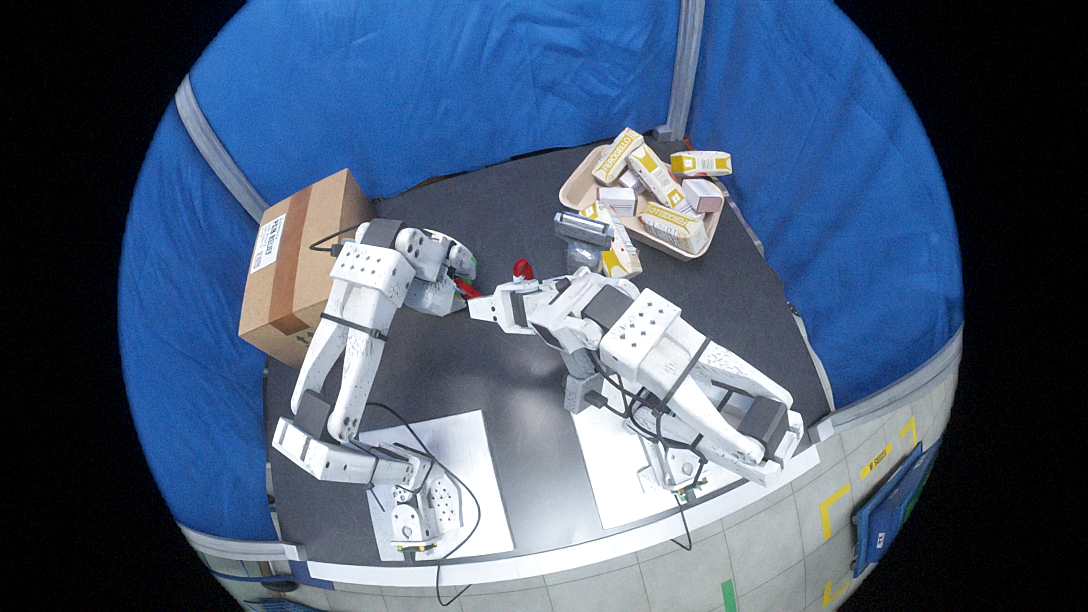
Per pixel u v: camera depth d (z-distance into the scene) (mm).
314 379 217
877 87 164
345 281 225
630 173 552
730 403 240
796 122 339
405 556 297
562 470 410
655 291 507
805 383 415
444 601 959
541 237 568
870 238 279
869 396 295
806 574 800
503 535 366
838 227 327
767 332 458
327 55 362
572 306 265
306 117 447
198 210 372
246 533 303
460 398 464
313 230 435
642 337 220
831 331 383
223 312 424
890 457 920
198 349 349
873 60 137
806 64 266
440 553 358
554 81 532
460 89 502
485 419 446
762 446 179
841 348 372
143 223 214
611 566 991
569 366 300
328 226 433
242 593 604
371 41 383
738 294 490
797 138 352
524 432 437
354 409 206
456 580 353
